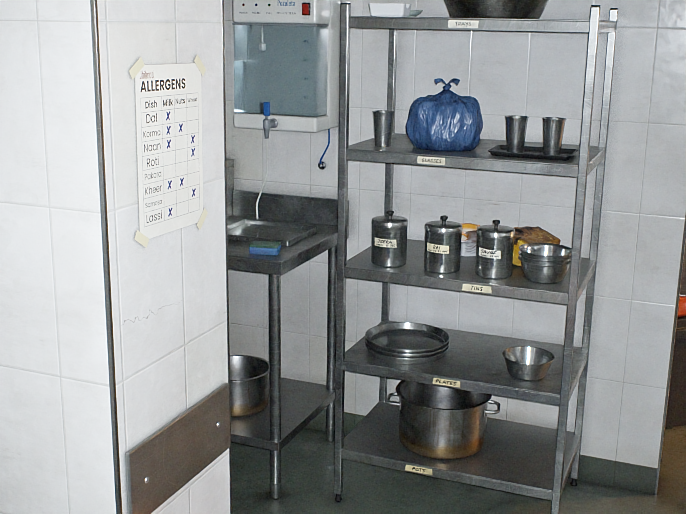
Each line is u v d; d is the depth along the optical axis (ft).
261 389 10.908
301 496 10.527
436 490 10.709
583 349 10.430
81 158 4.853
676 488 10.832
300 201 11.438
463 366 9.865
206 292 5.979
